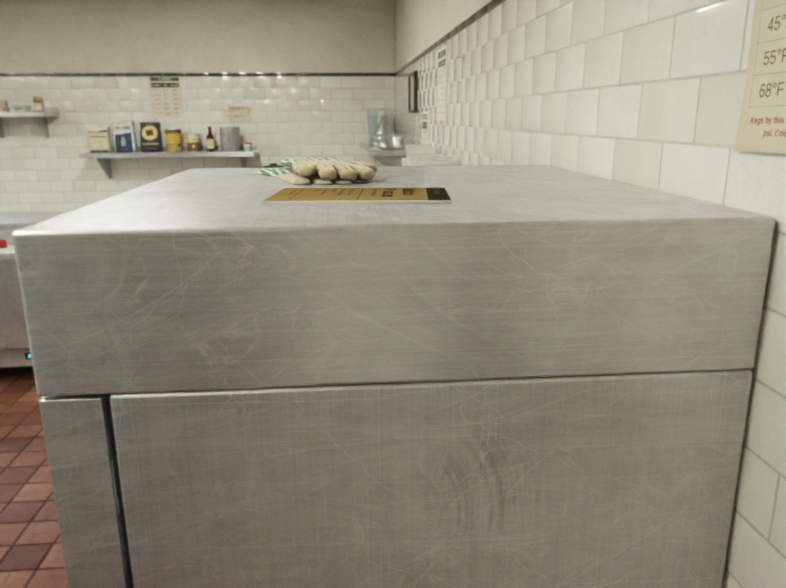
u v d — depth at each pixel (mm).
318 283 617
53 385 621
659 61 871
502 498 694
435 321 637
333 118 4697
